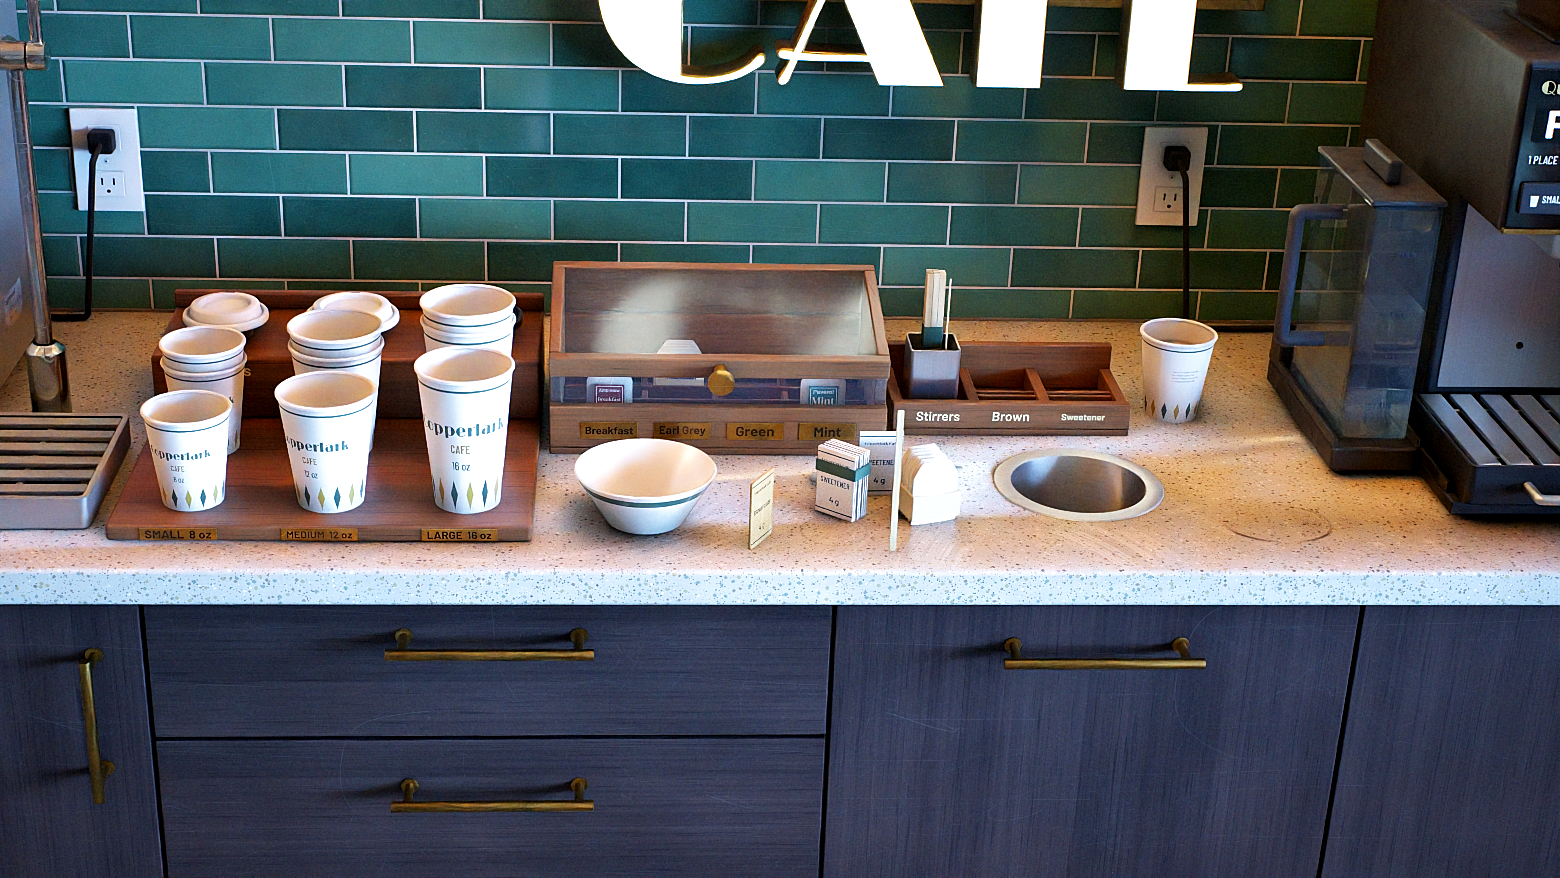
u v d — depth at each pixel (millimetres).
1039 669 2041
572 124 2444
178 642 2015
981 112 2469
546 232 2493
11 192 2279
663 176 2475
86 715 1993
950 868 2174
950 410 2252
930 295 2269
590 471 2062
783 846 2150
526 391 2207
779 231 2511
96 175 2424
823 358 2163
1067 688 2098
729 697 2077
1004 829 2159
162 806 2085
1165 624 2076
